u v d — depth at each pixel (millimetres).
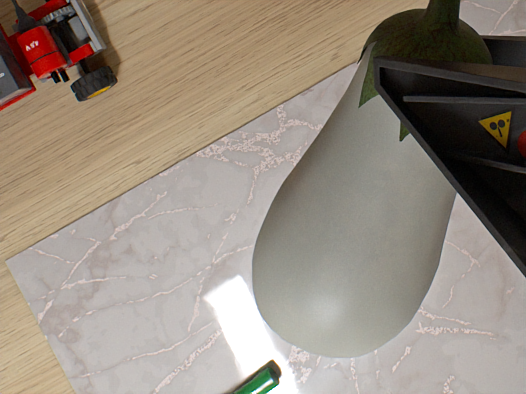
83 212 626
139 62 632
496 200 283
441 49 308
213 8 634
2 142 629
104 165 628
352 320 332
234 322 621
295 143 628
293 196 340
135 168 628
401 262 330
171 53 632
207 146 627
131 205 625
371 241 323
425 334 621
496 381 619
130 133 629
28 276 623
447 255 624
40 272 623
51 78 621
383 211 321
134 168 628
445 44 309
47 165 628
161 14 633
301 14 634
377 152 317
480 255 624
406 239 327
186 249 624
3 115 630
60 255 623
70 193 627
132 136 629
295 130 628
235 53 632
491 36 352
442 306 622
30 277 622
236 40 633
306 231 330
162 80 631
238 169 627
